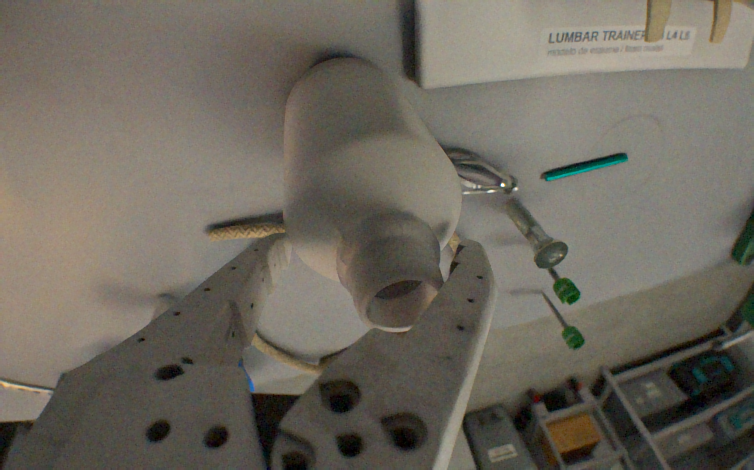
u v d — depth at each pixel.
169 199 0.205
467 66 0.176
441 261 0.273
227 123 0.186
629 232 0.293
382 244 0.097
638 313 2.203
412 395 0.051
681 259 0.333
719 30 0.126
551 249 0.210
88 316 0.245
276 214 0.224
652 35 0.125
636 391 2.435
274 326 0.284
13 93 0.154
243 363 0.305
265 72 0.175
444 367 0.058
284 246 0.118
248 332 0.097
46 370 0.272
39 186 0.184
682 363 2.519
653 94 0.218
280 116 0.189
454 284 0.094
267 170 0.205
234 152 0.196
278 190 0.214
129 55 0.158
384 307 0.108
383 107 0.124
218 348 0.083
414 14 0.165
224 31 0.161
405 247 0.096
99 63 0.157
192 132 0.185
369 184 0.105
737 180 0.282
